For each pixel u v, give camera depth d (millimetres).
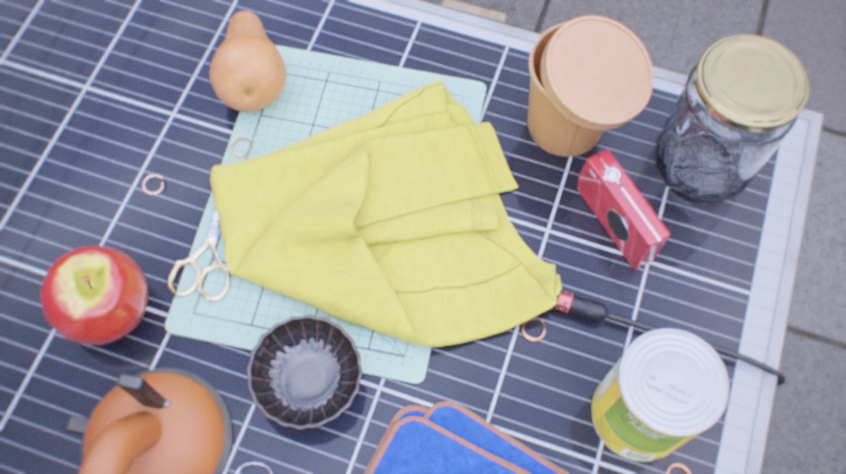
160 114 788
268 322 703
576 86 684
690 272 730
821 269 1594
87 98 794
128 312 656
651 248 690
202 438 640
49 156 768
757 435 672
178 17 834
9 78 802
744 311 716
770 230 748
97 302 639
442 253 726
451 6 888
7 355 691
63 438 664
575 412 679
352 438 668
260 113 787
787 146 784
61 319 640
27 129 779
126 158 768
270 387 670
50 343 696
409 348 696
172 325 701
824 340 1542
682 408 579
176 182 759
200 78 805
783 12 1842
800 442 1460
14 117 784
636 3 1847
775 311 715
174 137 778
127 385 584
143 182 757
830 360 1521
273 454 662
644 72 697
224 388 683
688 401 581
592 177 720
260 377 665
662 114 796
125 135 778
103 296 641
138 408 636
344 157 754
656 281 726
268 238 711
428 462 653
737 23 1829
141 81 803
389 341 698
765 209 756
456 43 826
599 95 686
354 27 832
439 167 751
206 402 656
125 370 688
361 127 767
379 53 820
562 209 753
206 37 825
